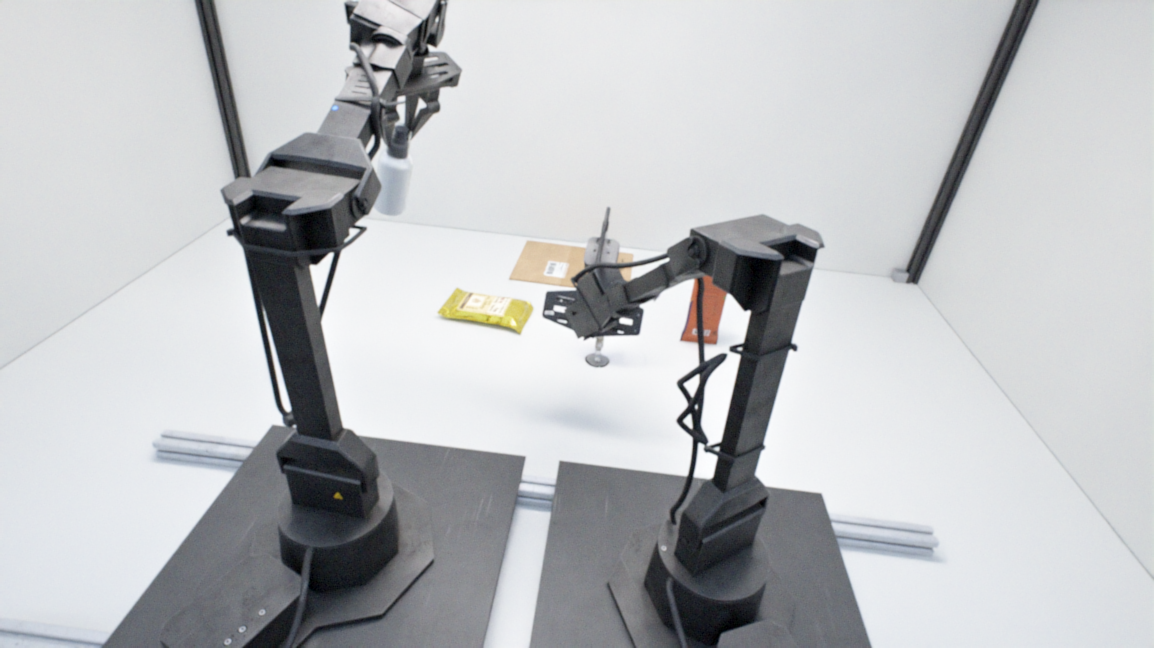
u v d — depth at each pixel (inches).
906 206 58.38
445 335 47.17
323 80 57.18
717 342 49.40
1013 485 38.20
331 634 25.47
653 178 59.21
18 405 37.21
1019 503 36.93
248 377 41.12
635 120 56.49
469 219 63.27
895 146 55.59
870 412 43.27
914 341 51.99
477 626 26.26
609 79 54.82
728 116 55.55
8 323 40.05
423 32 26.00
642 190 59.94
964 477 38.46
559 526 31.04
